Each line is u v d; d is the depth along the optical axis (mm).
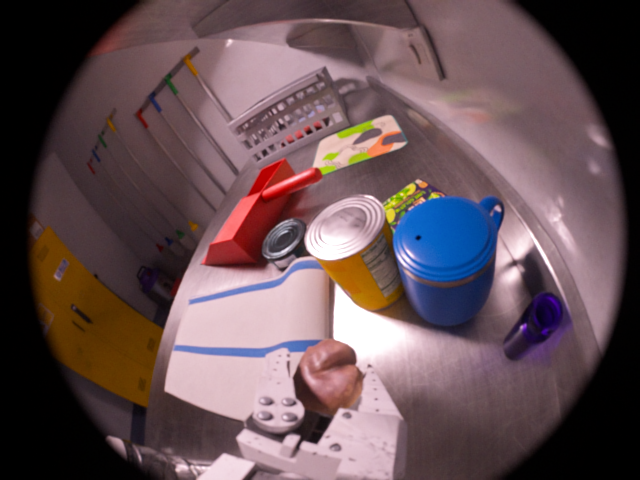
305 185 375
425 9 142
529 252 148
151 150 1222
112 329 1200
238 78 969
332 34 717
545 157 108
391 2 164
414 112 413
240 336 289
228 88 1005
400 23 188
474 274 121
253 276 377
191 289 453
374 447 56
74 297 898
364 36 531
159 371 316
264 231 423
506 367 129
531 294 152
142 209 1609
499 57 98
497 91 133
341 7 178
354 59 914
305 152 666
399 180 369
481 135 215
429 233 147
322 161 557
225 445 175
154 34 119
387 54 432
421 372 170
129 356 1251
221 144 1256
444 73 222
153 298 1964
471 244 126
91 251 1457
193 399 239
